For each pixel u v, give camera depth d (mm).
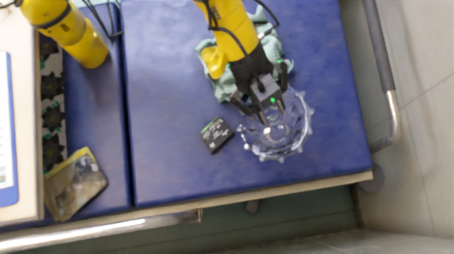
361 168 960
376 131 1314
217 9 604
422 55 946
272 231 1708
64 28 844
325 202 1720
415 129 1034
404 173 1139
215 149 973
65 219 966
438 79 890
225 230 1720
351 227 1692
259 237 1706
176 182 975
